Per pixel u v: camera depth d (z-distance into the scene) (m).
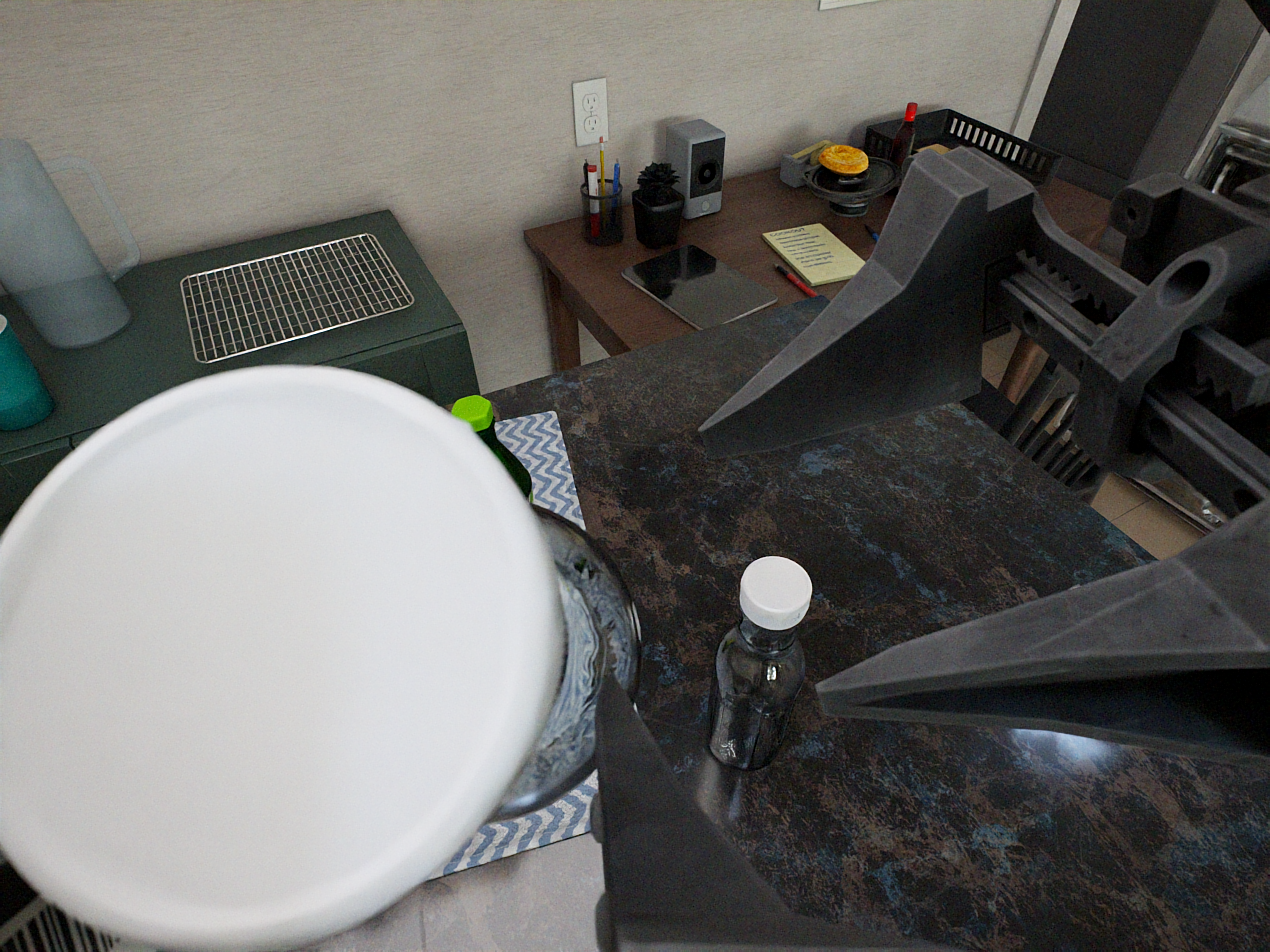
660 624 0.626
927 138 1.726
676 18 1.315
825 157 1.422
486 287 1.483
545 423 0.811
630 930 0.051
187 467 0.051
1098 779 0.527
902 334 0.167
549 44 1.238
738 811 0.514
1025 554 0.676
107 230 1.101
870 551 0.681
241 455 0.052
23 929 0.073
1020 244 0.160
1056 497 0.728
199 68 1.029
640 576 0.663
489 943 0.458
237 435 0.052
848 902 0.473
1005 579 0.656
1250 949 0.452
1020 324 0.164
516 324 1.579
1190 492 1.776
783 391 0.164
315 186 1.203
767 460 0.771
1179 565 0.101
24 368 0.831
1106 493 1.928
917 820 0.508
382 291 1.039
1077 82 3.122
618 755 0.091
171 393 0.052
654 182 1.264
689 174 1.374
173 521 0.050
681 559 0.677
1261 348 0.121
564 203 1.446
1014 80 1.838
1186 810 0.511
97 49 0.964
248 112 1.092
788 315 0.970
